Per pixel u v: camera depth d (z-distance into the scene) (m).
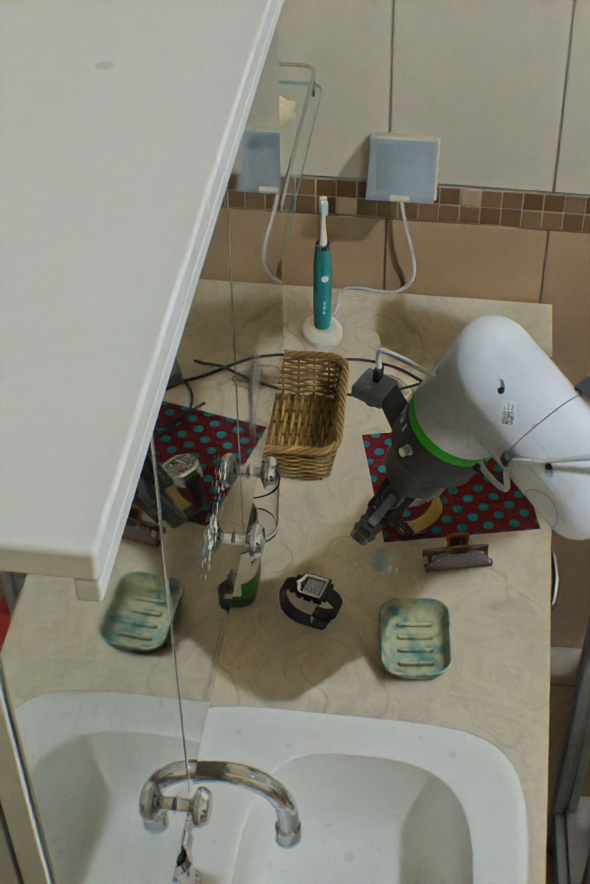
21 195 0.799
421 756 1.704
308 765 1.723
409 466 1.512
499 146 2.188
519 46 2.071
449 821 1.696
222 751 1.713
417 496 1.562
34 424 0.661
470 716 1.771
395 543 1.984
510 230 2.287
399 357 1.479
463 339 1.403
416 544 1.982
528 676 1.814
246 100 0.906
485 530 1.998
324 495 2.053
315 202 2.303
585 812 2.483
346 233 2.333
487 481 2.067
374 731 1.731
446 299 2.376
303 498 2.049
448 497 2.045
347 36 2.098
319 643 1.859
